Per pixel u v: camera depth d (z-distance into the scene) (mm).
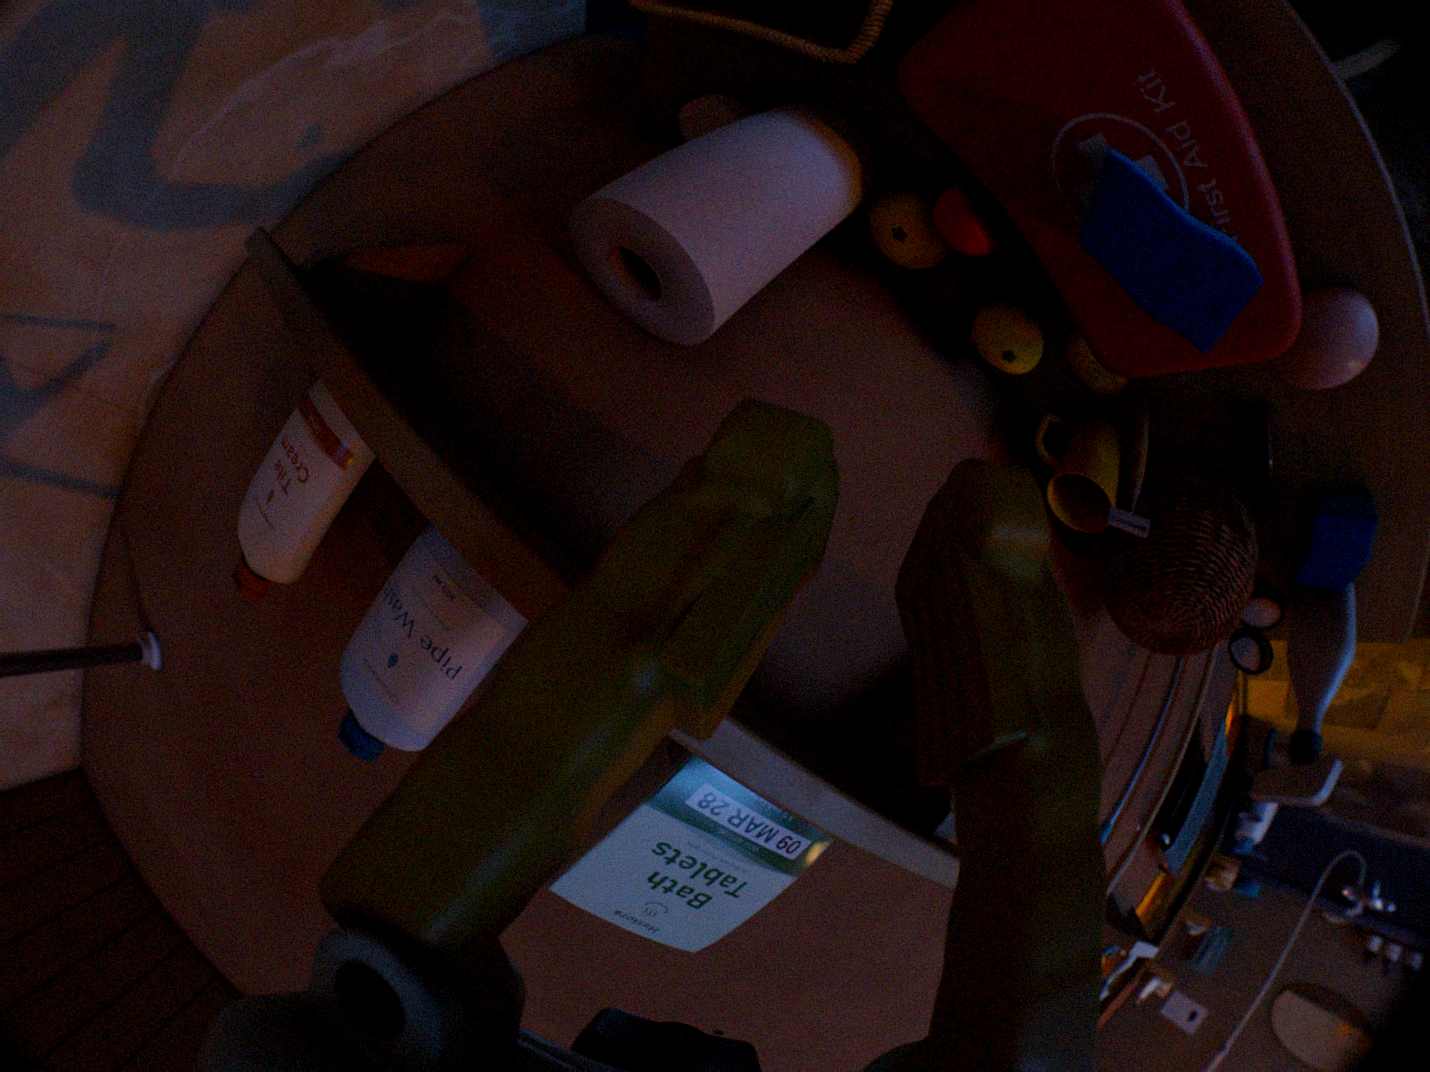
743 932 282
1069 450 282
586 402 324
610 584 54
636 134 369
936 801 199
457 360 317
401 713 182
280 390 293
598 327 333
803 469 56
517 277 331
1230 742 528
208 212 180
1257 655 125
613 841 177
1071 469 268
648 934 171
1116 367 173
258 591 188
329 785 256
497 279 329
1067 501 315
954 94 116
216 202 181
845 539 333
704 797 186
